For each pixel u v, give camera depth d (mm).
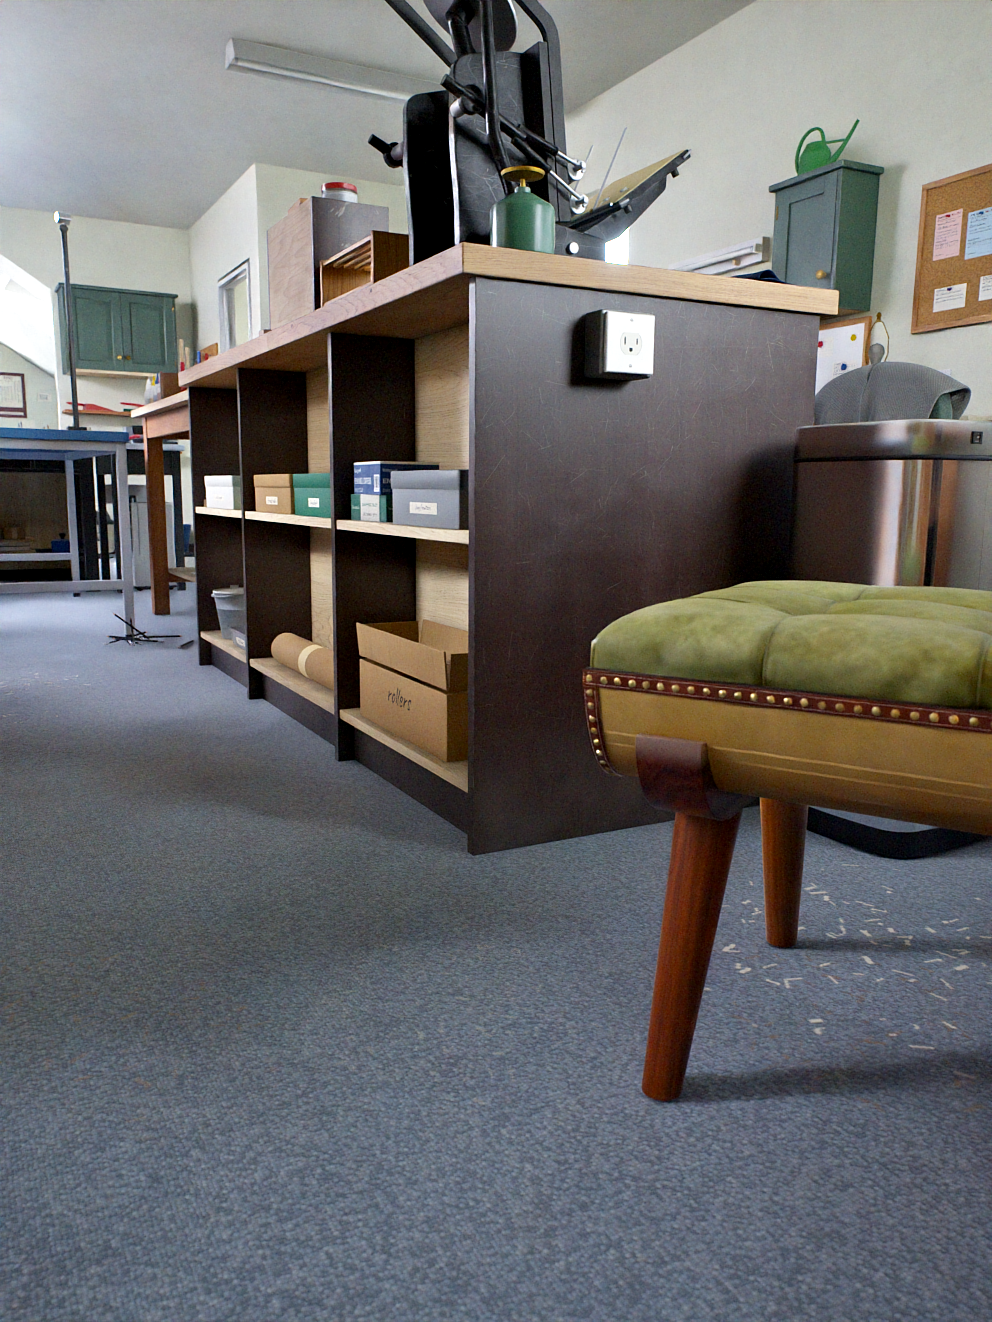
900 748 773
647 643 880
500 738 1556
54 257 7852
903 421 1479
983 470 1512
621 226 1812
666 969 948
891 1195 825
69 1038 1046
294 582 2709
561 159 1666
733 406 1674
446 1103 938
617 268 1524
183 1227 783
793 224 3984
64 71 5164
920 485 1476
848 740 792
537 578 1546
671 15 4476
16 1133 895
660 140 4949
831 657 802
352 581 2053
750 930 1310
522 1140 886
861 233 3840
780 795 862
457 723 1682
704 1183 835
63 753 2146
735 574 1726
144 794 1865
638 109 5084
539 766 1596
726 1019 1090
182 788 1903
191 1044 1034
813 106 4105
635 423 1589
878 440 1512
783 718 814
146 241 8134
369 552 2061
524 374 1488
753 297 1649
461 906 1375
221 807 1792
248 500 2623
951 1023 1090
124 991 1141
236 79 5215
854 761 797
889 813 818
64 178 6940
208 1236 774
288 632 2721
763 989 1156
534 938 1280
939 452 1468
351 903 1383
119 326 7831
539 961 1218
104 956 1225
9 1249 762
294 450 2660
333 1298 716
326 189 2200
